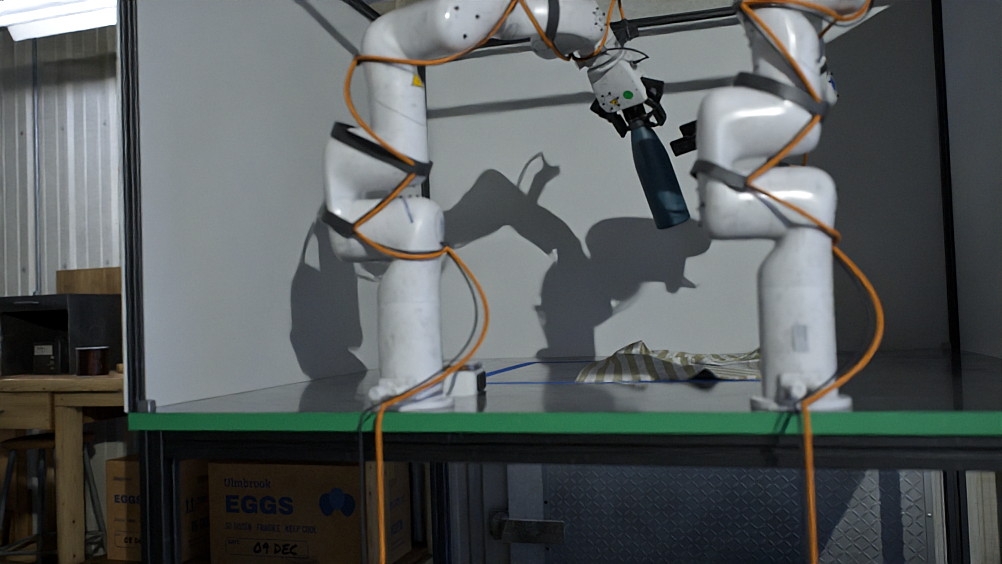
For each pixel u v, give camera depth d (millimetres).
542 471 2914
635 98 1641
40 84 3789
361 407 1285
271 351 1740
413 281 1237
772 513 2685
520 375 1810
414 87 1236
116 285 3601
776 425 1057
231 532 2896
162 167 1441
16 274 3808
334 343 2003
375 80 1231
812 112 1089
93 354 3043
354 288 2116
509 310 2511
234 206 1638
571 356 2454
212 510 2920
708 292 2348
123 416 3316
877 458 1032
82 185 3705
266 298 1731
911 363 1749
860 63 2248
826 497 2638
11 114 3841
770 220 1093
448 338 2564
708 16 2346
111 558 3056
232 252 1625
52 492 3572
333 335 2000
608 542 2842
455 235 2564
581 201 2456
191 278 1503
